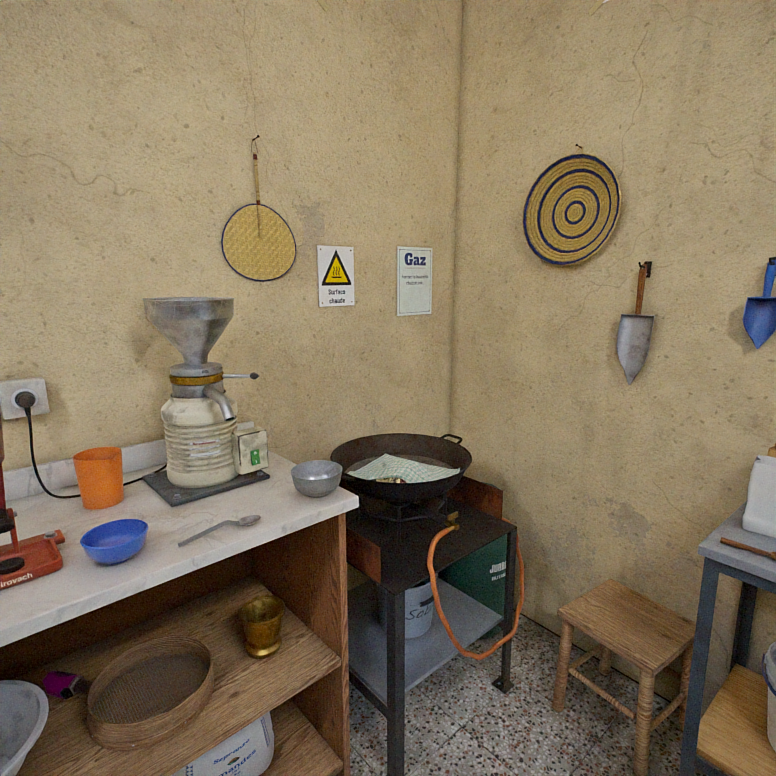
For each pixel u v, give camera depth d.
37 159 1.156
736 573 1.120
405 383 2.044
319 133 1.605
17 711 1.113
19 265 1.164
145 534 0.951
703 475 1.531
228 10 1.372
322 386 1.772
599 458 1.767
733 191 1.376
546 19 1.688
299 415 1.728
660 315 1.551
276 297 1.597
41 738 1.124
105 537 0.980
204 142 1.381
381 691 1.435
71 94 1.179
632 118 1.534
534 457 1.967
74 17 1.164
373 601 1.821
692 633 1.515
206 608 1.528
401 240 1.904
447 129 1.967
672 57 1.439
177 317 1.133
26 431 1.224
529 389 1.937
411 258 1.944
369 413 1.941
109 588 0.868
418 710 1.675
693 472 1.550
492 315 2.015
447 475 1.612
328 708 1.418
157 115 1.298
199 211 1.400
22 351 1.193
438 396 2.193
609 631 1.516
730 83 1.352
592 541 1.837
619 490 1.731
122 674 1.268
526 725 1.624
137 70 1.256
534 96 1.754
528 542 2.052
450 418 2.273
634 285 1.595
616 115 1.566
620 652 1.445
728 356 1.437
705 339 1.472
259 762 1.340
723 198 1.394
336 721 1.394
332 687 1.384
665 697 1.730
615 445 1.717
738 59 1.334
